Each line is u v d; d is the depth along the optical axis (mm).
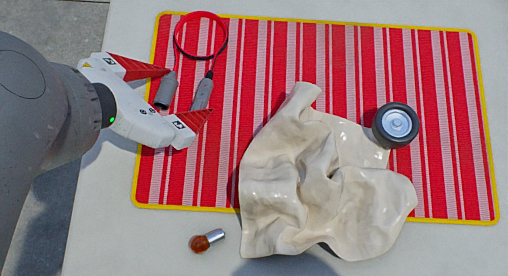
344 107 711
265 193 595
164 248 632
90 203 648
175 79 690
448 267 640
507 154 699
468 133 705
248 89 714
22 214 1376
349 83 725
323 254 639
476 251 649
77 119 462
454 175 682
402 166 683
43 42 1569
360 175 624
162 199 652
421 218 658
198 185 660
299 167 638
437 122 709
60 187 1408
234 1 770
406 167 683
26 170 354
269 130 643
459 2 788
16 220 350
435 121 709
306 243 615
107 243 631
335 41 749
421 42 755
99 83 542
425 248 647
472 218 661
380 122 655
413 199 621
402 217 617
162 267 624
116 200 651
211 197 656
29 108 364
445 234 655
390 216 618
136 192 653
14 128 348
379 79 729
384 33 758
